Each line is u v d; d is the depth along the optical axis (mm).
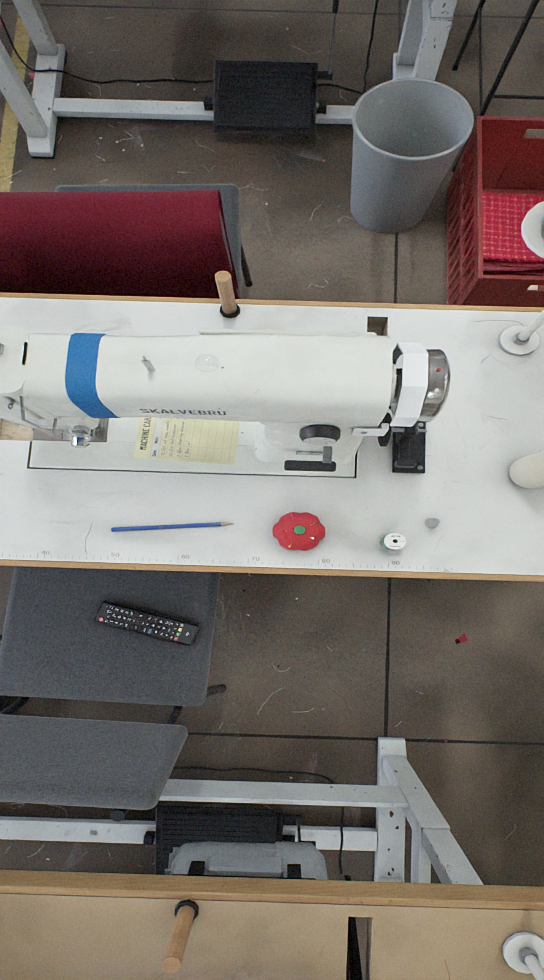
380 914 702
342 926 700
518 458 794
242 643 1485
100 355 544
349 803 1105
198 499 787
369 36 1777
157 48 1773
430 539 776
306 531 735
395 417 573
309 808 1420
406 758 1389
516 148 1509
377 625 1491
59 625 1049
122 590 1059
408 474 791
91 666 1037
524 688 1463
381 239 1667
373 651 1480
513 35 1775
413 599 1501
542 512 781
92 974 693
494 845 1404
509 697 1460
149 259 875
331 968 693
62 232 818
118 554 775
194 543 777
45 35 1645
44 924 702
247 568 771
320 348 541
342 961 694
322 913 703
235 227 1179
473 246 1407
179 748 827
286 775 1432
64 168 1708
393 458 789
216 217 796
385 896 709
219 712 1458
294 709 1458
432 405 563
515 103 1737
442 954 695
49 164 1711
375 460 794
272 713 1457
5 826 1368
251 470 793
